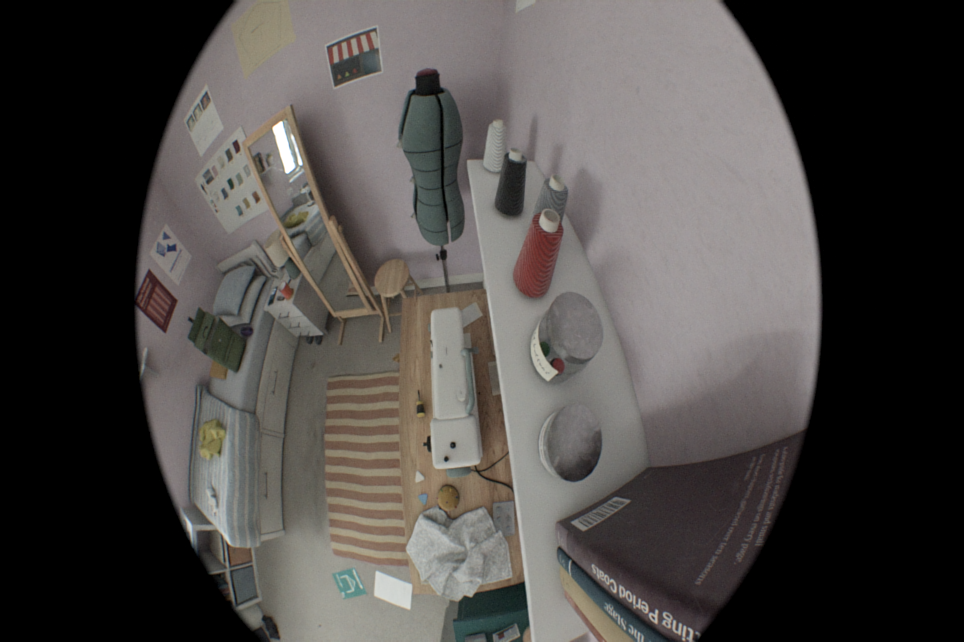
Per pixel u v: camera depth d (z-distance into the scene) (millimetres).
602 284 314
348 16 364
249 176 640
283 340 1324
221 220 682
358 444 1224
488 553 468
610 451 200
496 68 703
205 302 742
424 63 642
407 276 1394
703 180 102
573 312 199
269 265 1163
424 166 639
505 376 248
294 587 477
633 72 142
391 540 928
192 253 545
